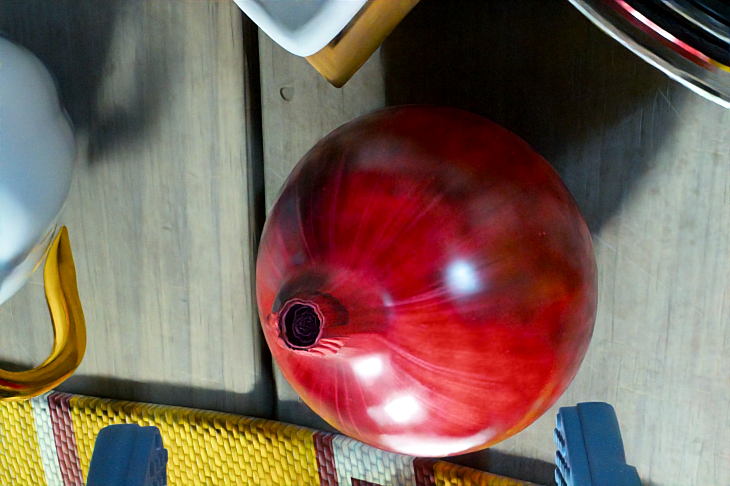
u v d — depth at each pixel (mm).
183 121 404
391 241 323
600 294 385
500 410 339
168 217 419
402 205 324
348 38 336
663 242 373
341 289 319
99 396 456
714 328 378
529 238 329
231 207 411
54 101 392
